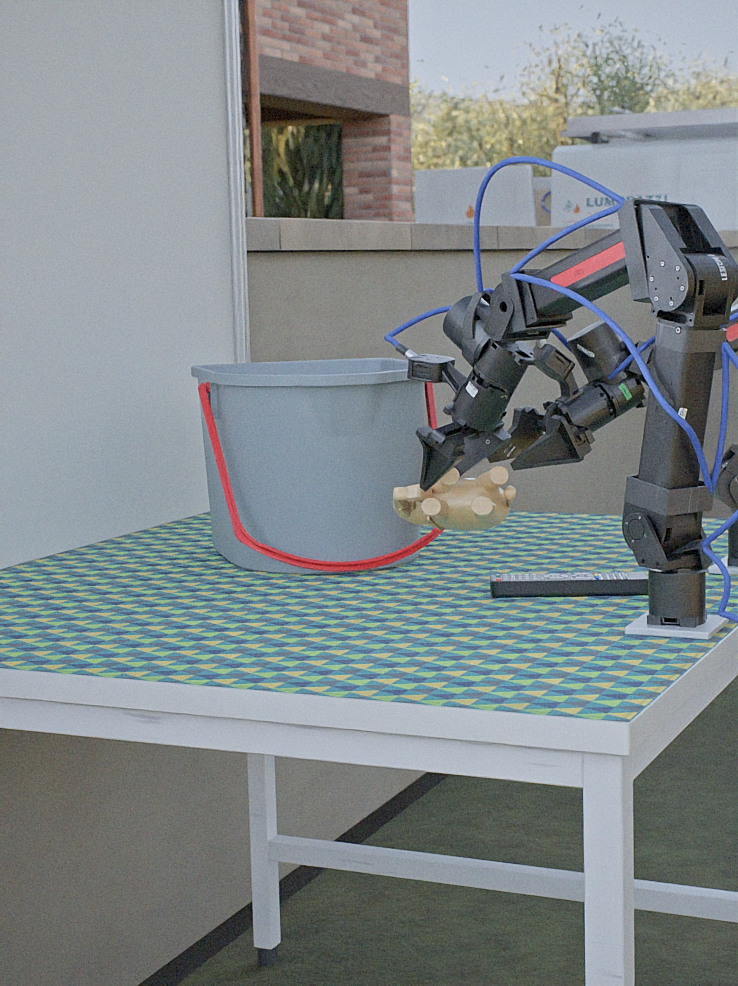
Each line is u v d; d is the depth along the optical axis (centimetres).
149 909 300.4
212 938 346.3
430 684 166.8
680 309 179.9
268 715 166.2
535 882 283.5
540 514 276.9
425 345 408.4
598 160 1157.2
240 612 204.2
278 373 254.0
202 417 248.0
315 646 184.8
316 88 1321.4
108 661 180.3
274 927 306.9
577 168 1163.2
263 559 230.1
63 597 216.6
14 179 238.5
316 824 361.3
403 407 229.0
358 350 373.5
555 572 225.0
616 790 153.7
